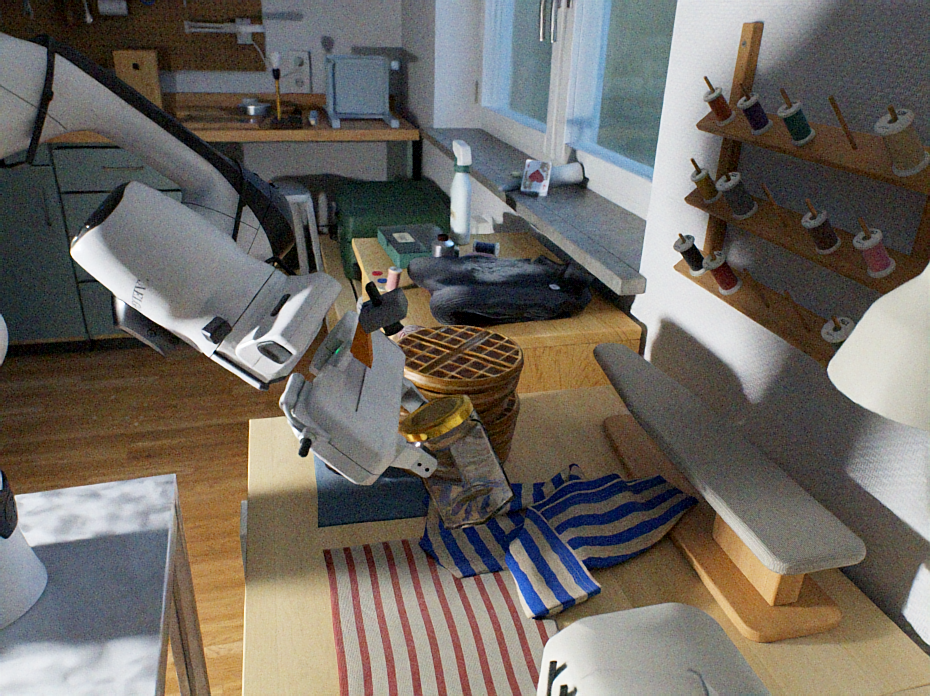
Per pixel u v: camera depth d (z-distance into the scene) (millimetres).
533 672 675
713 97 896
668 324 1173
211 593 1751
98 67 539
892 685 676
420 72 2909
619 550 812
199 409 2544
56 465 2209
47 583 825
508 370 916
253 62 3121
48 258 2689
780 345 910
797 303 850
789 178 872
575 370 1232
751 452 839
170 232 523
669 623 463
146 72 2859
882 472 767
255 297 541
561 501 855
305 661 678
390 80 3317
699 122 966
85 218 2665
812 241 791
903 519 745
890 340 373
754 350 962
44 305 2755
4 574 763
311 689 651
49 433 2370
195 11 2988
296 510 882
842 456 821
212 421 2473
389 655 687
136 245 514
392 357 667
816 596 759
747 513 734
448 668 676
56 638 755
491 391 904
